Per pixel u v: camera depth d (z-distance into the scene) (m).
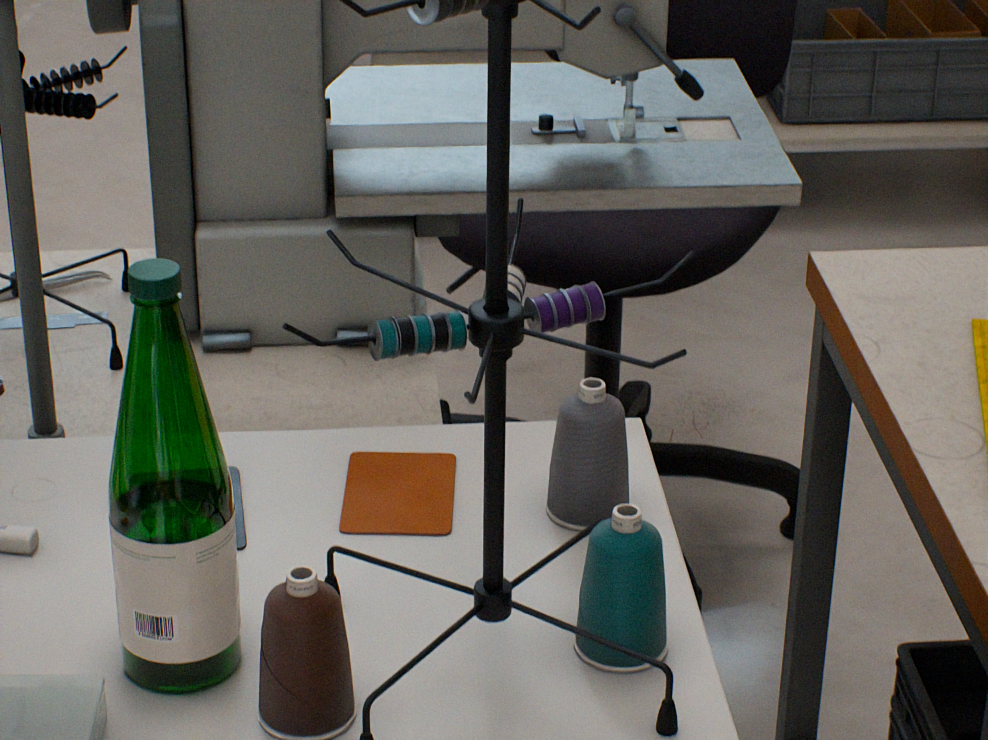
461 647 1.466
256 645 1.465
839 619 2.958
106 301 2.295
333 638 1.348
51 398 1.925
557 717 1.397
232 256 2.151
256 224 2.152
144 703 1.405
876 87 4.035
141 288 1.294
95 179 4.314
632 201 2.115
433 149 2.191
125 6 2.083
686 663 1.452
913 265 2.166
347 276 2.174
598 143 2.210
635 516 1.409
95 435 2.038
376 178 2.121
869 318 2.057
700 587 3.025
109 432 2.043
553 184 2.113
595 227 2.718
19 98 1.785
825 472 2.267
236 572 1.408
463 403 3.497
